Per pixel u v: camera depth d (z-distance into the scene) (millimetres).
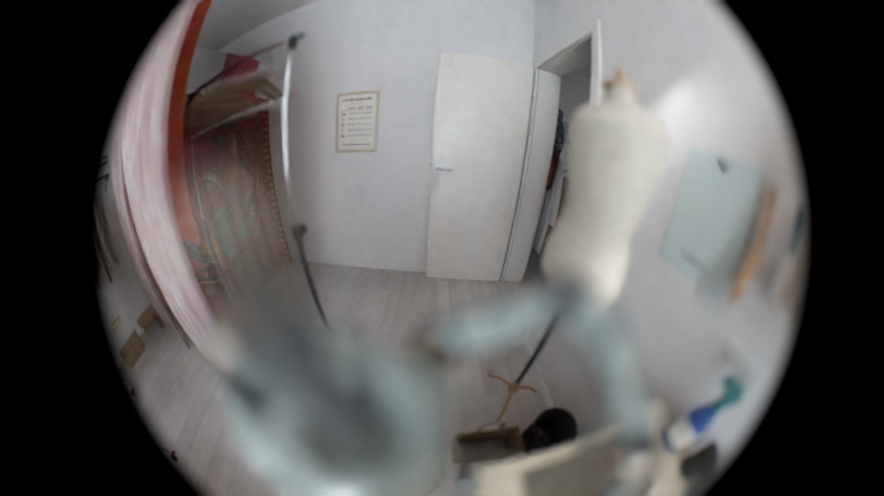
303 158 1619
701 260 291
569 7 654
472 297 1892
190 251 688
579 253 493
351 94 1413
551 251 606
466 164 1641
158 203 191
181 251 276
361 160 1688
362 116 1513
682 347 303
